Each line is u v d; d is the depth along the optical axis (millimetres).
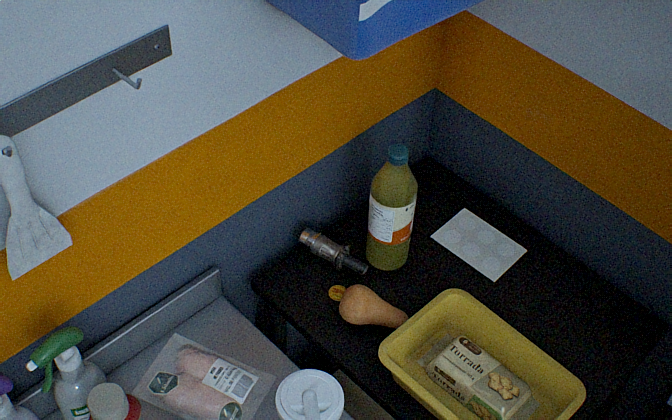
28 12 831
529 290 1421
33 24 844
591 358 1325
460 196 1574
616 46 1199
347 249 1423
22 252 961
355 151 1481
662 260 1343
